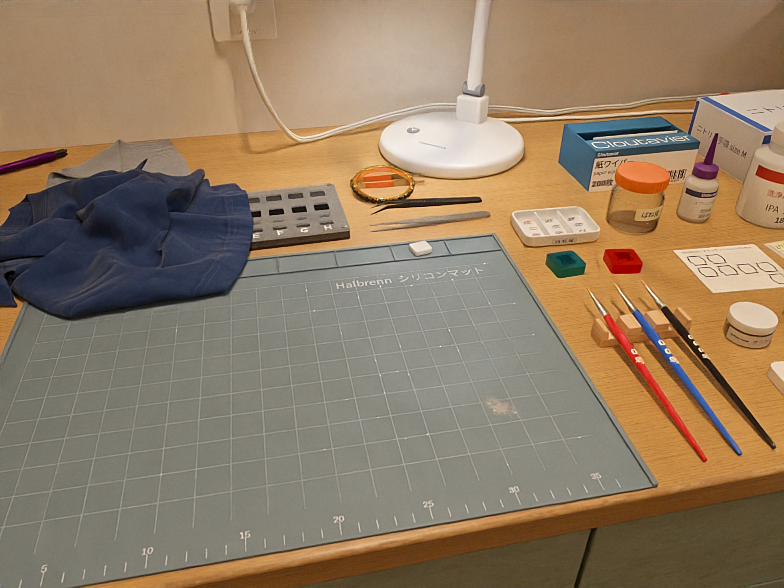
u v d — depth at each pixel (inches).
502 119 32.51
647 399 17.00
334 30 30.14
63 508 14.18
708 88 36.06
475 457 15.33
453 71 32.44
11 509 14.16
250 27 29.02
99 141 30.75
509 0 31.04
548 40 32.57
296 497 14.41
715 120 28.32
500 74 33.05
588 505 14.39
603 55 33.64
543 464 15.17
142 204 22.01
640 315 18.94
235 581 13.14
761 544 18.05
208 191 24.81
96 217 21.42
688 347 18.71
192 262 20.87
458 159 27.63
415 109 31.81
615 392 17.21
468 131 29.70
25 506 14.22
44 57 28.24
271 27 29.21
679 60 34.72
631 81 34.82
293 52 30.31
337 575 13.79
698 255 22.67
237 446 15.60
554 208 24.55
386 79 31.96
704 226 24.39
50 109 29.49
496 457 15.33
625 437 15.76
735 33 34.51
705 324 19.57
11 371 17.74
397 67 31.74
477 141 28.86
